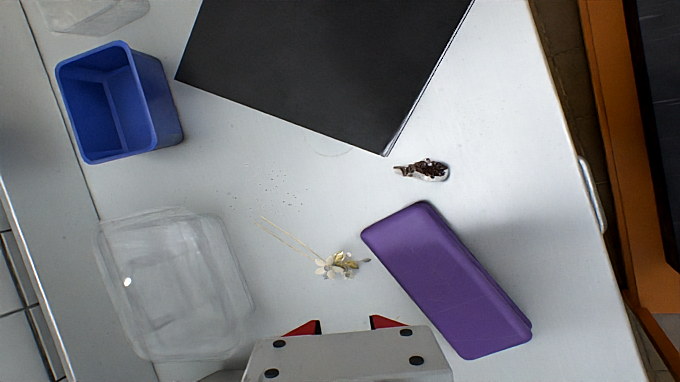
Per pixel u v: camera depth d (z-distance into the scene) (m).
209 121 0.446
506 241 0.362
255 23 0.399
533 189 0.348
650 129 0.861
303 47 0.386
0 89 0.463
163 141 0.428
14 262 0.458
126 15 0.462
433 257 0.350
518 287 0.364
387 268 0.368
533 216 0.351
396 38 0.357
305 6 0.380
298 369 0.192
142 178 0.490
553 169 0.341
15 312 0.446
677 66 0.796
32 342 0.452
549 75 0.332
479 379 0.389
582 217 0.339
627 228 0.954
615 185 0.964
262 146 0.429
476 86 0.351
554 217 0.346
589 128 1.081
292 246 0.435
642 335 1.112
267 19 0.394
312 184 0.416
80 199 0.508
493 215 0.362
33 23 0.511
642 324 0.903
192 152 0.459
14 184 0.449
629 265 0.980
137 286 0.519
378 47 0.363
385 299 0.409
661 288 0.949
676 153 0.817
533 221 0.352
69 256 0.478
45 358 0.459
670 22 0.790
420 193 0.381
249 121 0.429
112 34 0.473
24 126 0.475
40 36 0.511
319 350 0.207
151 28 0.453
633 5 0.820
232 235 0.458
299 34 0.386
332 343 0.213
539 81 0.334
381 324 0.258
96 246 0.510
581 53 1.061
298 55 0.389
